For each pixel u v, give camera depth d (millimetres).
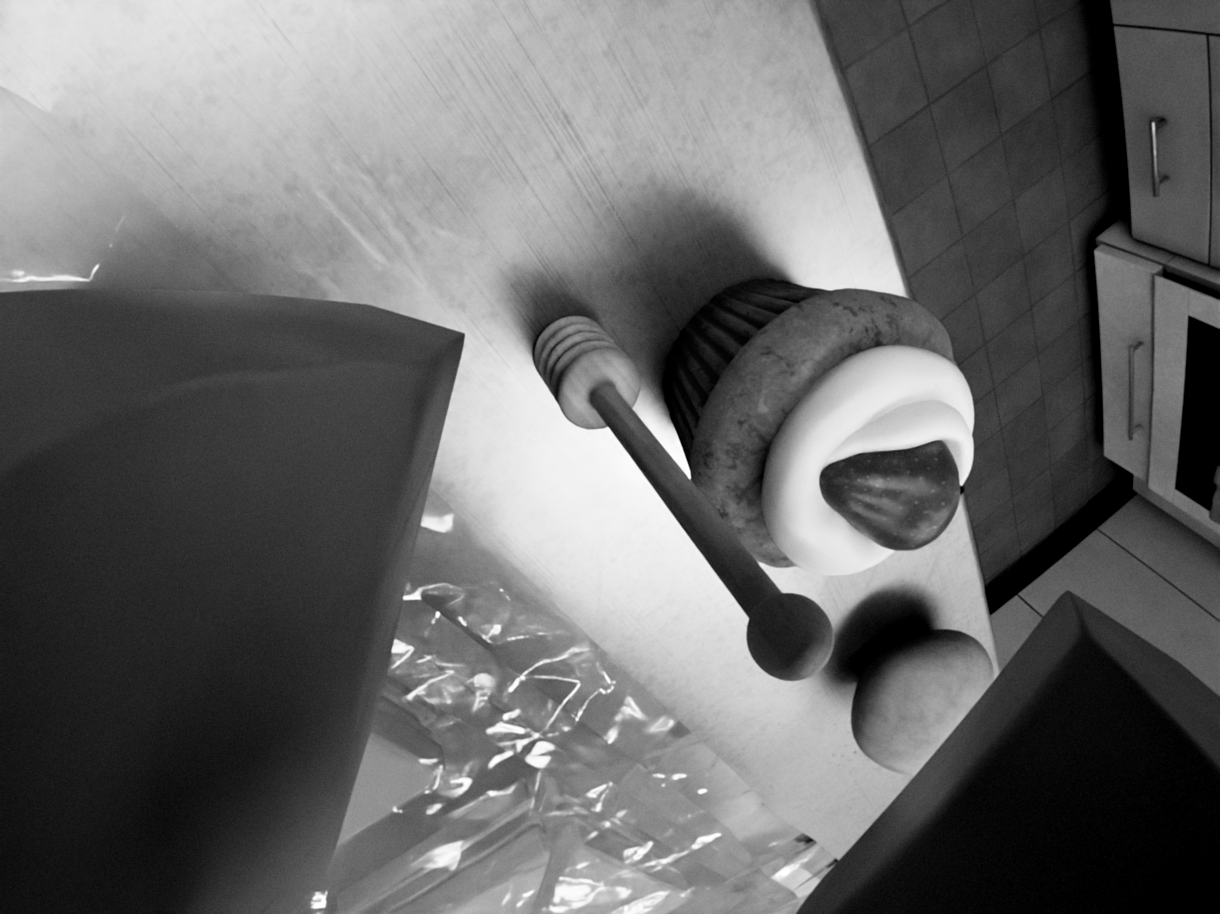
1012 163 1284
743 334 155
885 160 1191
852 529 151
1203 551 1737
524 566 211
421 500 79
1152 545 1835
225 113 125
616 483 206
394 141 139
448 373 68
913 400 139
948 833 52
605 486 205
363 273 151
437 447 81
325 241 144
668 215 167
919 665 271
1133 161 1233
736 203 172
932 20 1075
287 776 59
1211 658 1562
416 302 158
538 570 213
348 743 70
